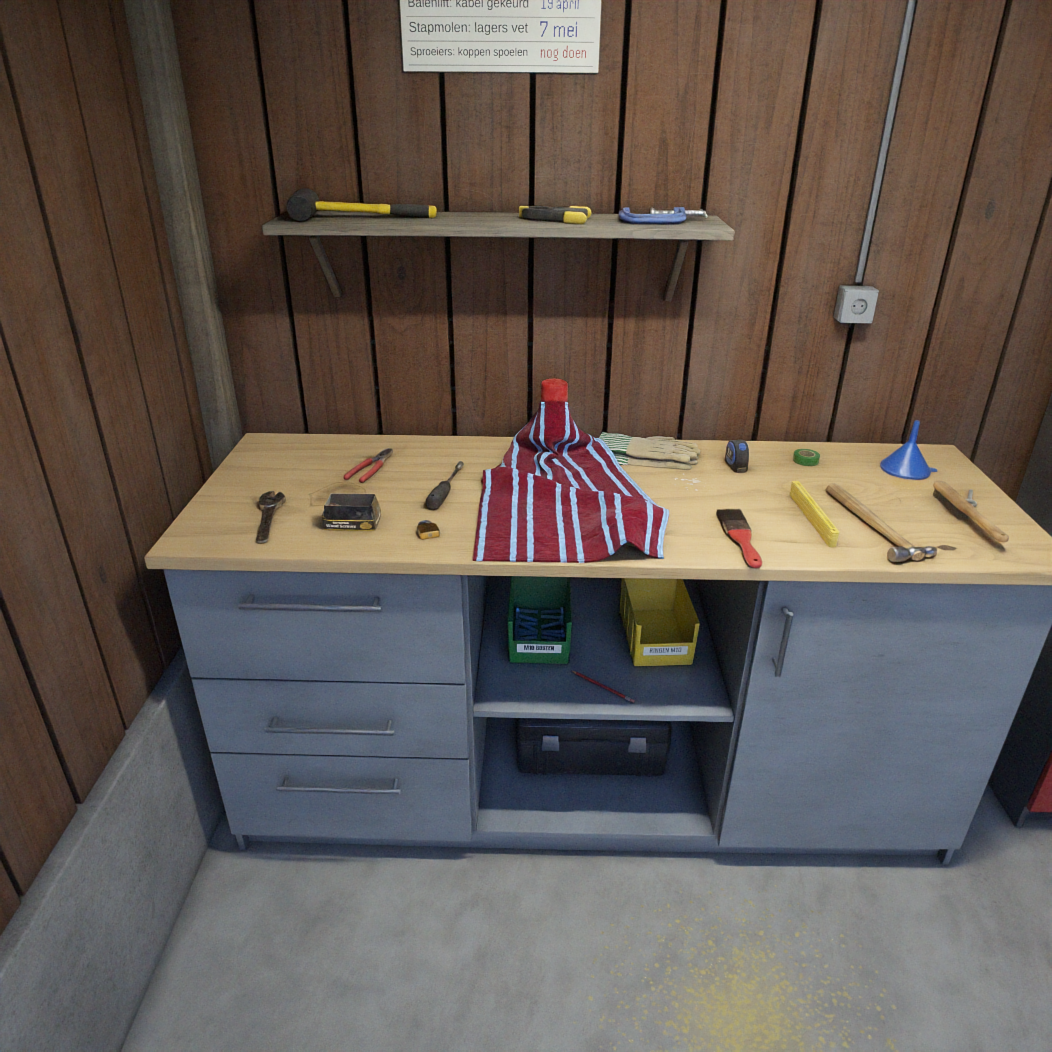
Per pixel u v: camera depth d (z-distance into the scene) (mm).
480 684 1884
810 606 1619
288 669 1727
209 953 1804
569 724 2069
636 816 2035
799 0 1657
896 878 1990
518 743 2101
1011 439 2127
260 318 2012
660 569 1560
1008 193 1828
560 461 1959
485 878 1986
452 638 1677
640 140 1794
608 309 1984
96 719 1588
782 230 1883
